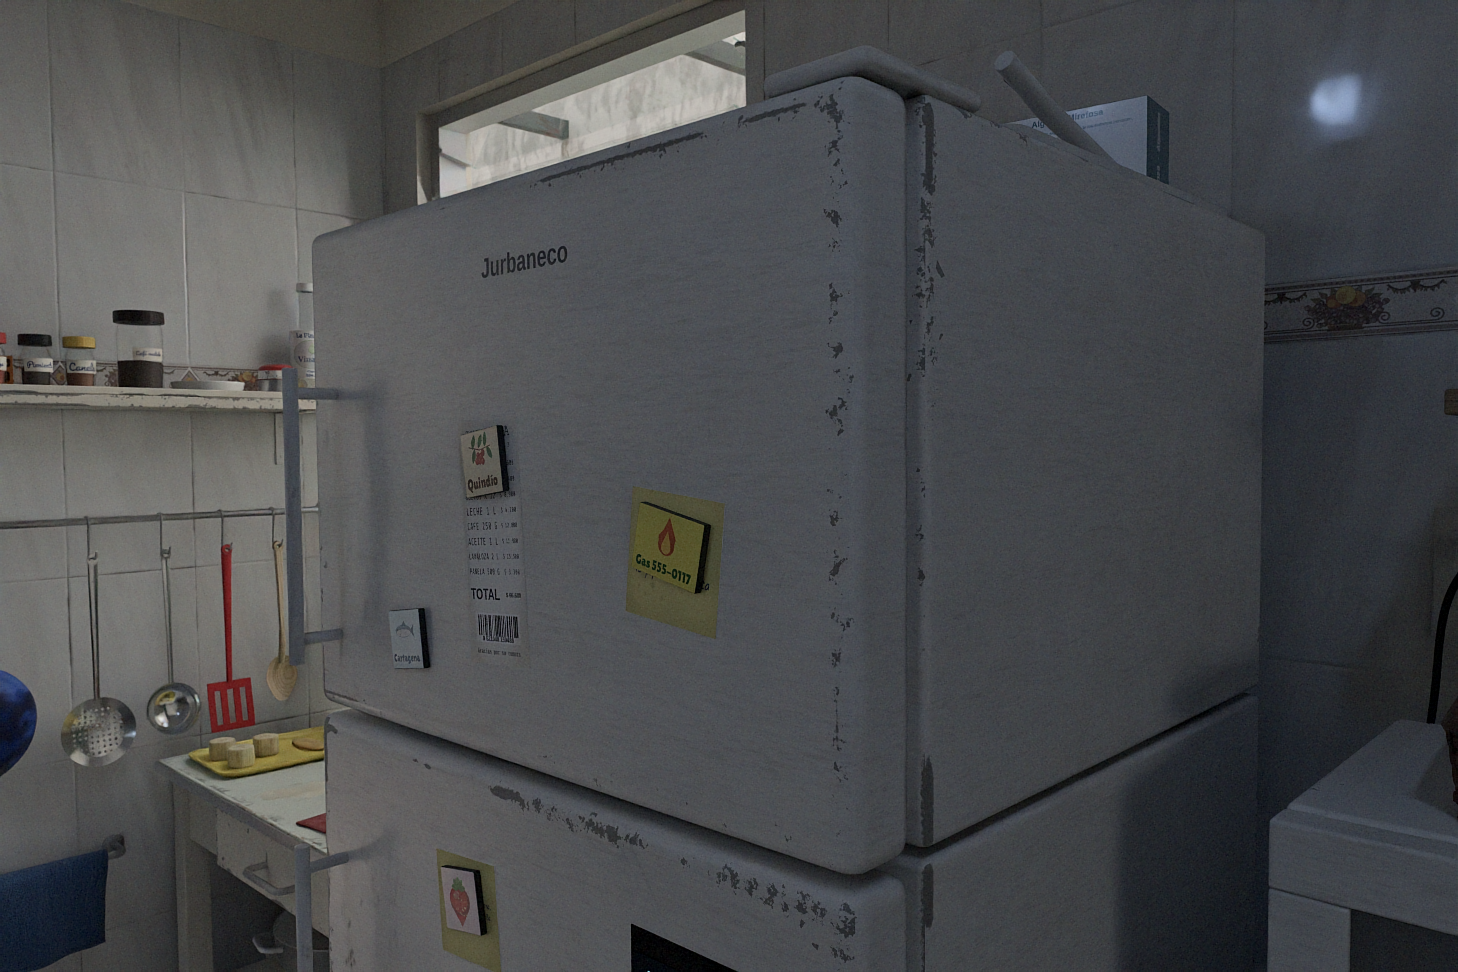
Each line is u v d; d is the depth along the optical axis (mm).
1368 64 960
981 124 605
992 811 634
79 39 1760
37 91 1719
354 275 867
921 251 572
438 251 781
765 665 576
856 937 545
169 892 1895
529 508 716
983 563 619
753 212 569
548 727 711
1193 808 861
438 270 782
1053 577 681
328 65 2063
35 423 1729
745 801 590
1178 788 838
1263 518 1035
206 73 1903
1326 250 989
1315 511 1004
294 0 2012
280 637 1945
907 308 578
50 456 1746
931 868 589
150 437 1853
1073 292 690
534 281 703
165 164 1859
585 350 670
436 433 792
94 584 1736
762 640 576
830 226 534
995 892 639
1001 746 639
